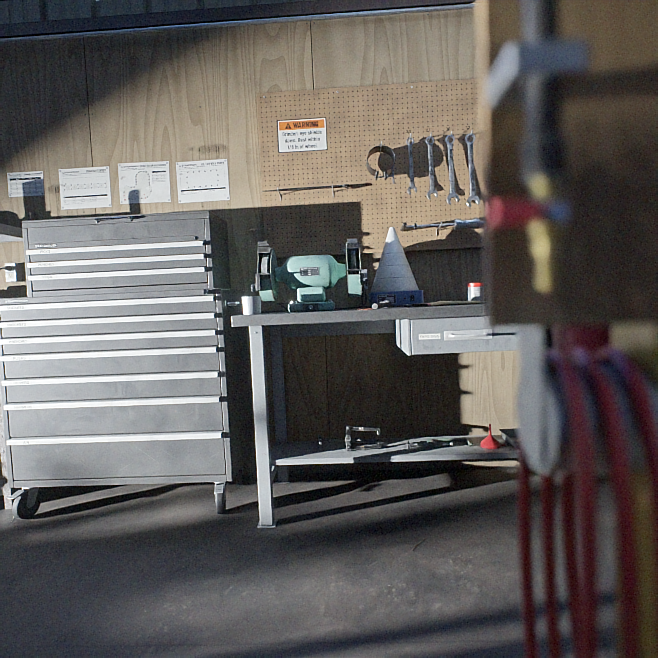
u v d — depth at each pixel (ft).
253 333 6.433
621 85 1.372
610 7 1.362
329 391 8.449
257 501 7.444
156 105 8.315
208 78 8.251
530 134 1.215
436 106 8.024
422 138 8.062
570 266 1.406
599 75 1.373
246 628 4.511
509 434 7.760
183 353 6.795
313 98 8.106
